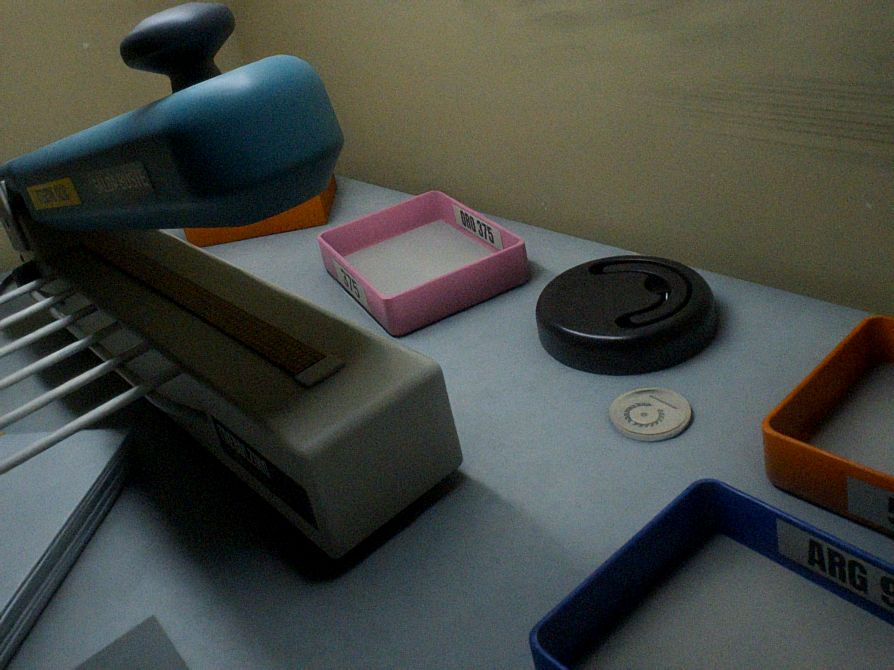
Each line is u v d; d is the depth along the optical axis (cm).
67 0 83.3
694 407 43.1
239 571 39.9
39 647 38.4
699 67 50.8
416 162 77.2
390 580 37.4
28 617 39.1
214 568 40.4
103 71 86.5
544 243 62.7
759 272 53.2
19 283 64.1
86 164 44.5
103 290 55.8
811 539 31.3
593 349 46.8
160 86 90.3
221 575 39.9
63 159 48.3
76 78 85.0
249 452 41.0
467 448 44.1
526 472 41.5
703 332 46.9
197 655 36.0
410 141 76.7
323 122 35.5
